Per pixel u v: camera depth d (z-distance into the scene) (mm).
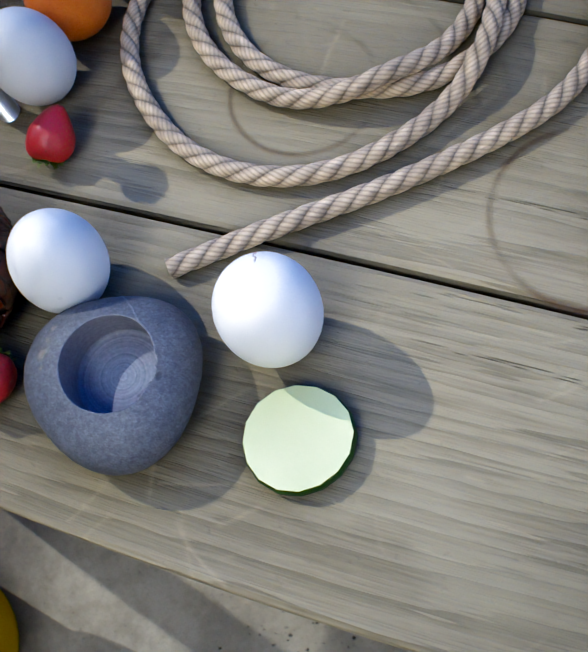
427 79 384
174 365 334
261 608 1081
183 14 425
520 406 336
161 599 1106
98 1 413
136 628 1098
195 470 350
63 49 399
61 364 340
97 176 409
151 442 328
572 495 320
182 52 427
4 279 359
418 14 411
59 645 1106
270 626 1071
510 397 338
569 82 371
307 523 334
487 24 378
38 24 385
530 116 368
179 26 434
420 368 348
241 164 385
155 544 342
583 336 341
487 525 322
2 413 374
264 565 331
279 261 314
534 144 375
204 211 392
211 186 396
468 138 382
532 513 321
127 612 1108
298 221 371
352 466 339
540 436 330
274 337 311
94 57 437
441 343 351
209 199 393
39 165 404
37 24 384
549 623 305
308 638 1057
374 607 319
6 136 429
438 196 374
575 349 340
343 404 341
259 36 422
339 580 324
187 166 402
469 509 325
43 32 387
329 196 372
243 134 403
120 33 440
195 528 341
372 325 358
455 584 316
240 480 345
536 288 352
